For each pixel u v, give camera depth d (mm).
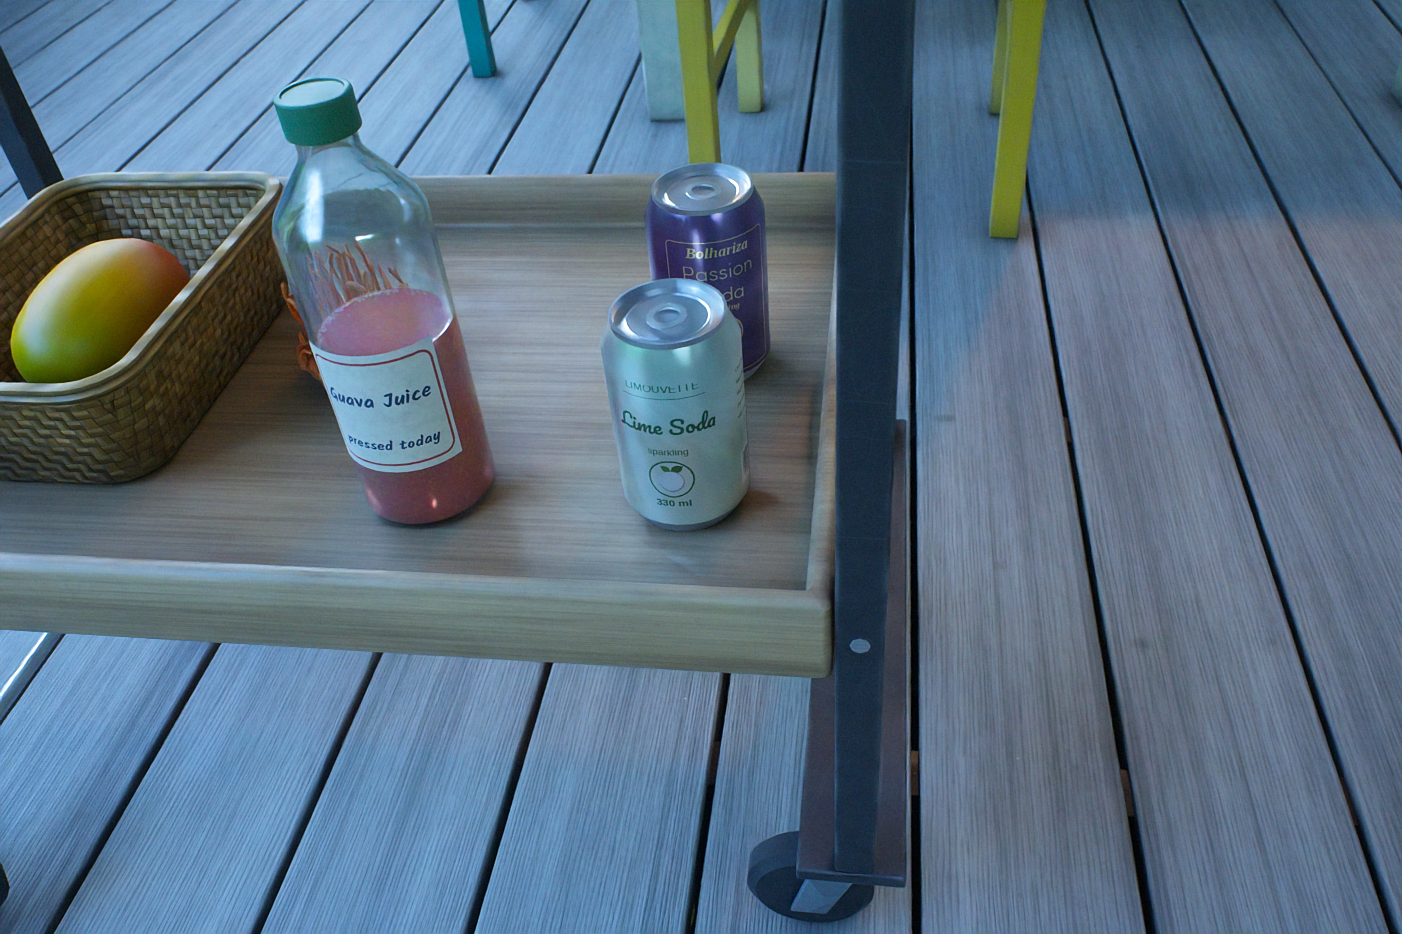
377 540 592
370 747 880
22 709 936
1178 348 1180
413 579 518
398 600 522
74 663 969
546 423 655
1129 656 888
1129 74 1691
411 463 564
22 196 1672
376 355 522
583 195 811
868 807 581
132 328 669
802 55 1843
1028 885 754
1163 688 863
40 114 1906
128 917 787
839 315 391
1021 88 1248
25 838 842
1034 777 814
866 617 488
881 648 500
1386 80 1609
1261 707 844
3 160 1775
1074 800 798
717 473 552
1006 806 799
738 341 526
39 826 849
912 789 824
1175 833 773
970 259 1340
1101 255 1324
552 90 1815
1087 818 787
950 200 1449
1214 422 1088
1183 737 830
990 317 1248
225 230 775
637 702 892
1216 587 934
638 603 501
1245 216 1365
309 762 873
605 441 639
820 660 510
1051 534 994
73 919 789
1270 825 772
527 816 823
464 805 834
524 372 695
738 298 626
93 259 679
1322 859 751
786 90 1744
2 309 714
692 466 543
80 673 960
